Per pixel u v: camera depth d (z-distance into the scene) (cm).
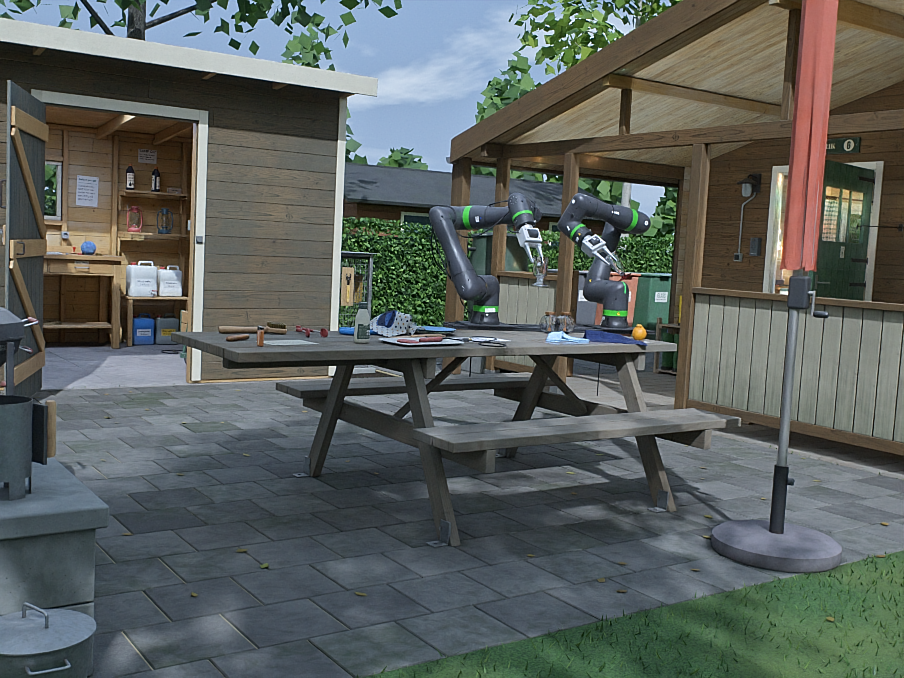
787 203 386.6
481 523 417.6
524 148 829.2
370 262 883.3
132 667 263.4
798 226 381.5
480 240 907.7
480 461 374.5
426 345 410.4
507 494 469.5
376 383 504.2
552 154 799.5
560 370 794.9
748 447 618.6
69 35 653.1
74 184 979.7
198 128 741.5
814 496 497.1
